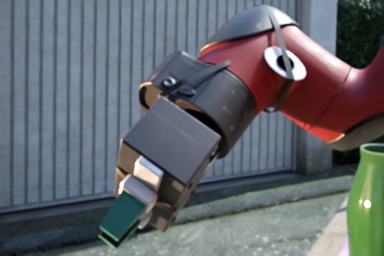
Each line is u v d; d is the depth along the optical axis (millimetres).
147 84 416
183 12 3569
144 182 351
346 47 4258
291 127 4135
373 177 789
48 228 2828
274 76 443
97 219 2983
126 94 3372
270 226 2933
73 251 2533
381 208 771
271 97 458
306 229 2900
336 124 457
